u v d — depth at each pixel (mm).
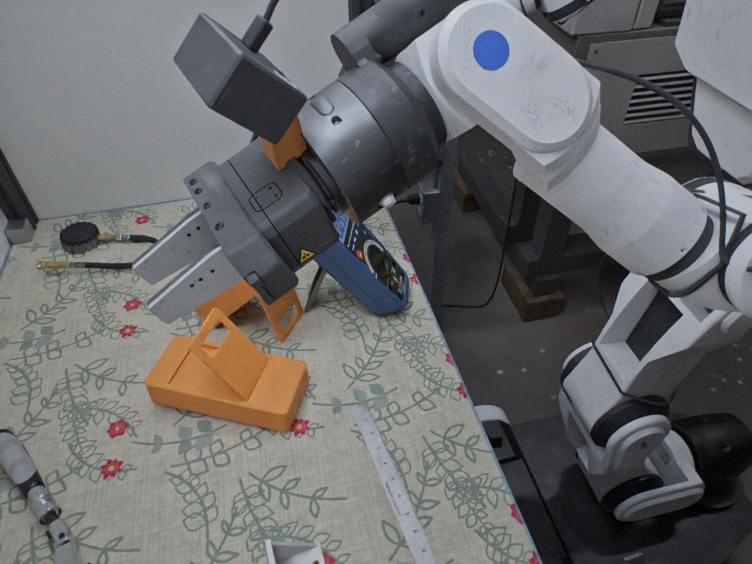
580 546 1229
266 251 320
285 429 795
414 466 765
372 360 901
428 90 349
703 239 398
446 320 1962
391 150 338
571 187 383
